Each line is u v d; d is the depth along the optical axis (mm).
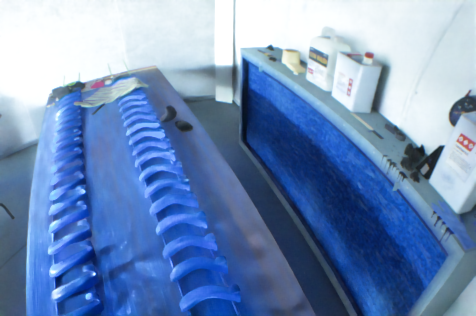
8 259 2119
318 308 1825
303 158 1832
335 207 1698
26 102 2469
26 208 2372
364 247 1556
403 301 1360
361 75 1105
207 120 2843
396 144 1156
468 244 867
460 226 905
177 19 2226
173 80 2818
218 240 1090
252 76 1976
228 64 2647
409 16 969
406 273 1289
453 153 854
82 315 929
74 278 1044
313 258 1993
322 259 1926
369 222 1448
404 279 1314
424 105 1033
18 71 2185
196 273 1030
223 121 2824
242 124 2403
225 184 1227
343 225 1682
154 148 1375
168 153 1290
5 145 2769
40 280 1049
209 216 1145
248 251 1063
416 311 1215
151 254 1074
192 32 2371
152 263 1056
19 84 2282
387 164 1101
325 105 1315
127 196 1220
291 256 2005
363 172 1349
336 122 1302
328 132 1480
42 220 1192
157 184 1187
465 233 888
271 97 1875
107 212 1183
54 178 1274
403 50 1022
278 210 2200
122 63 2488
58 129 1521
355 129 1197
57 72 2336
